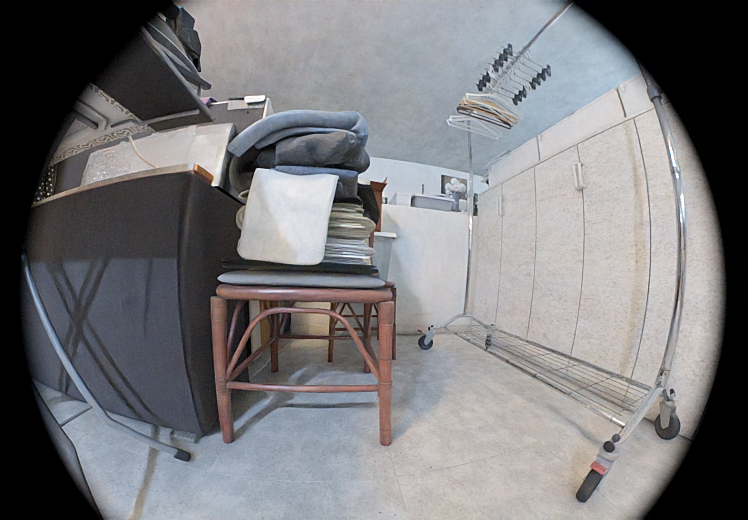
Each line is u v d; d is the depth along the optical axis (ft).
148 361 1.263
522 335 3.715
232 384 1.485
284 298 1.454
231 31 2.348
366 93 4.622
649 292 1.542
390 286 3.577
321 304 4.978
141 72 0.503
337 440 1.714
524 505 0.958
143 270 1.200
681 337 1.125
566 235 2.766
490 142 6.198
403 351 4.120
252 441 1.558
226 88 3.906
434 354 3.984
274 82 4.027
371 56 3.426
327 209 1.373
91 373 1.158
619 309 1.934
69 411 1.014
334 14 2.373
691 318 1.030
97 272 1.115
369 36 2.903
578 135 2.272
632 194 1.646
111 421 0.806
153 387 1.285
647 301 1.583
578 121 2.207
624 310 1.863
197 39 0.729
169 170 1.317
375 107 5.172
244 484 1.120
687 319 1.075
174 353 1.304
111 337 1.186
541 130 4.932
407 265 5.175
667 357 0.898
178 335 1.305
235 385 1.487
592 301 2.342
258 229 1.339
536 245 3.410
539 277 3.357
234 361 1.481
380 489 1.226
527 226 3.606
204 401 1.477
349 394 2.510
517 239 3.894
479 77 3.642
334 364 3.378
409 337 5.099
